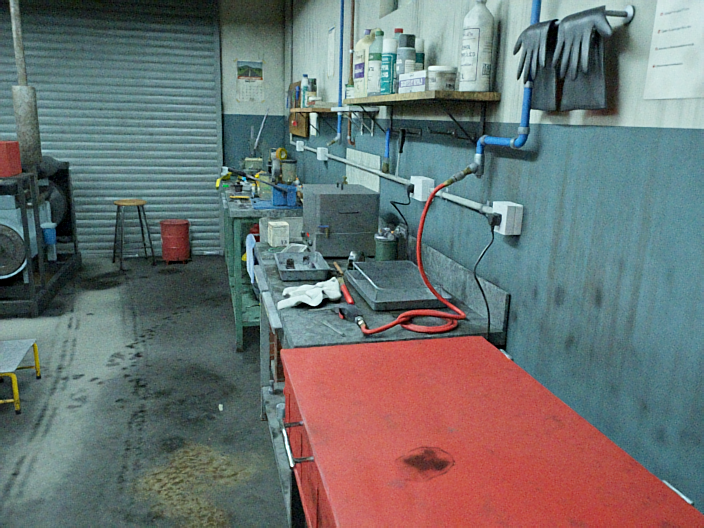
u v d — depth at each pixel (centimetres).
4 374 274.5
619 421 118.5
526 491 91.0
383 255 216.9
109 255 583.1
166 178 581.7
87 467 240.9
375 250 240.7
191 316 423.0
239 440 264.2
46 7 523.6
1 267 422.9
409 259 223.3
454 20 189.5
